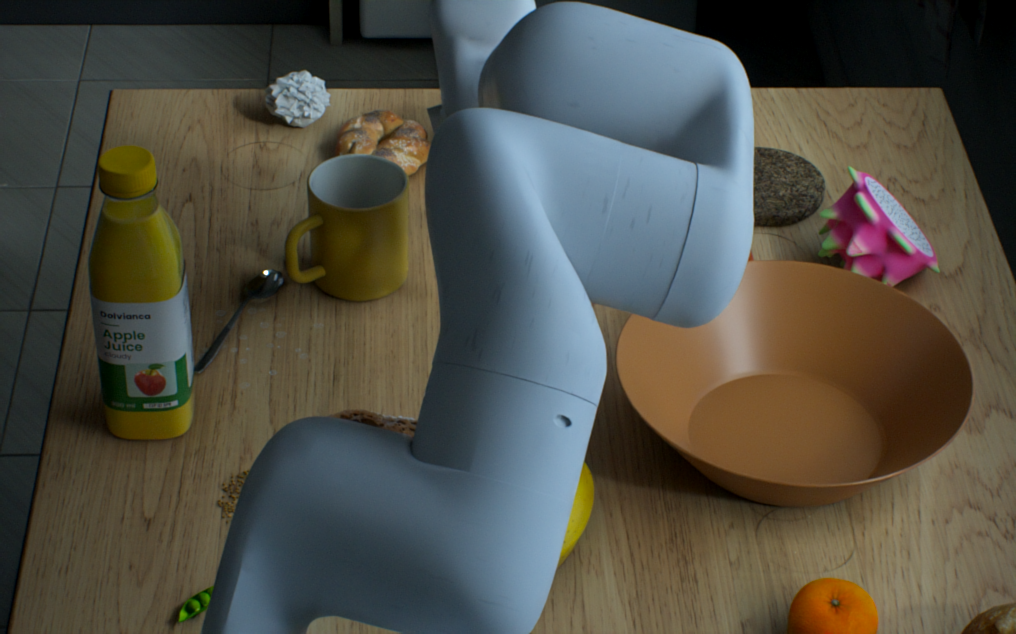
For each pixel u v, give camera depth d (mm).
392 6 3467
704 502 1611
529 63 1175
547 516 1029
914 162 1981
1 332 2945
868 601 1474
